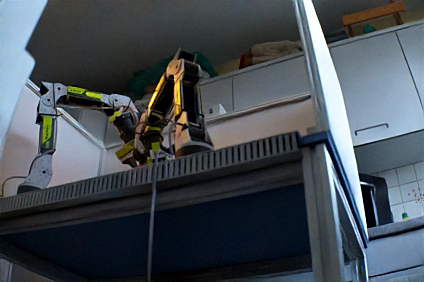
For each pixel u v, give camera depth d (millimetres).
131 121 1560
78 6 2697
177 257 1376
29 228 1062
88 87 3399
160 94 1383
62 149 1804
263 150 802
